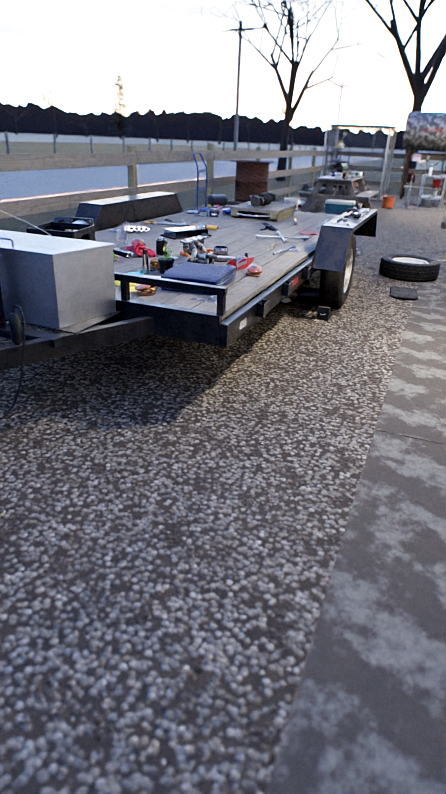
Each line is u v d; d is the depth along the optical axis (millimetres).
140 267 3779
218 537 2080
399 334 4416
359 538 2108
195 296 3144
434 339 4336
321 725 1425
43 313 2704
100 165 5873
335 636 1684
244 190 9034
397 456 2677
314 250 4688
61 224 3672
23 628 1665
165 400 3140
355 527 2167
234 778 1298
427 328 4593
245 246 4685
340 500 2327
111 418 2916
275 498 2322
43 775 1287
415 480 2490
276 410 3081
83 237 3678
